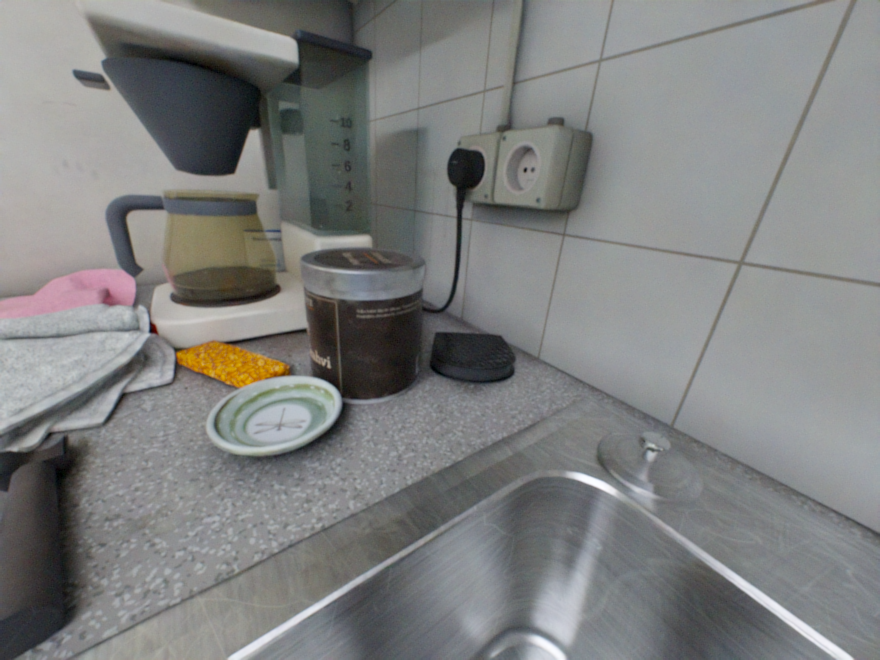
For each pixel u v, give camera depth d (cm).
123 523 19.5
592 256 33.7
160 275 61.6
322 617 16.2
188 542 18.7
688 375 28.7
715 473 25.3
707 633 19.8
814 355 22.5
